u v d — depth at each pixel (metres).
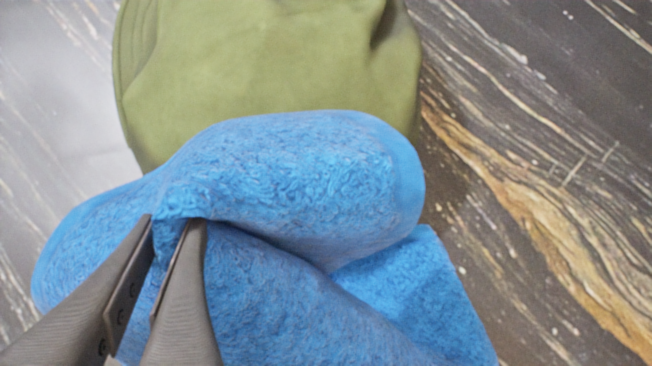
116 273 0.130
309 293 0.208
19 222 0.370
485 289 0.349
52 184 0.377
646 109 0.379
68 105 0.393
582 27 0.397
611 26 0.397
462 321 0.327
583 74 0.387
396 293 0.344
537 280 0.349
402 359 0.260
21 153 0.384
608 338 0.338
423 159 0.374
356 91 0.278
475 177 0.369
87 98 0.394
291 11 0.271
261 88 0.264
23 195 0.375
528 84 0.386
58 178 0.378
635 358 0.335
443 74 0.390
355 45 0.277
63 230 0.193
